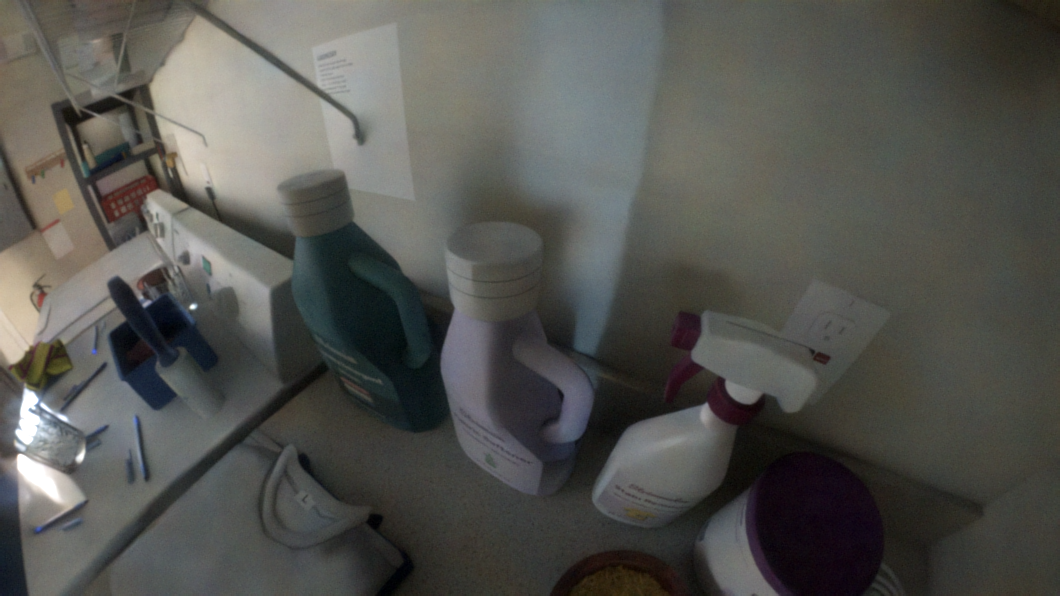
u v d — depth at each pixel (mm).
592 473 346
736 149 177
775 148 163
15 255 664
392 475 336
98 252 1160
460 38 216
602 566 239
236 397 391
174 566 186
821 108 134
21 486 167
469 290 198
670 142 197
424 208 352
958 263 119
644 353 314
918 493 188
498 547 282
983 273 107
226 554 216
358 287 288
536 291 214
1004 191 77
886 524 225
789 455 225
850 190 149
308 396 411
